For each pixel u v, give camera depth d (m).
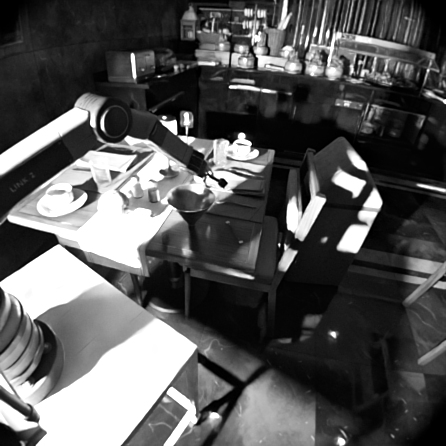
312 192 0.850
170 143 0.573
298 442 0.962
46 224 0.822
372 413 1.044
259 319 1.424
